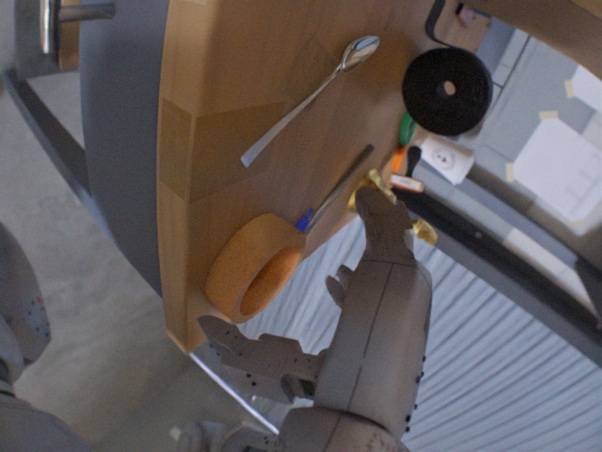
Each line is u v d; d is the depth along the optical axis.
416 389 0.124
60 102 0.708
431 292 0.140
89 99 0.188
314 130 0.219
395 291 0.127
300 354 0.143
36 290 0.364
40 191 0.800
